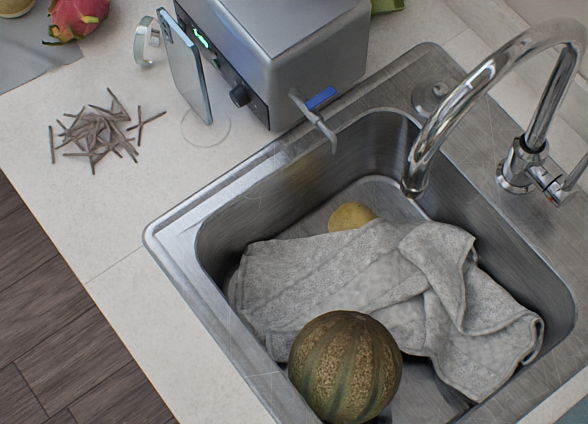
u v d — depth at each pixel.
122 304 1.064
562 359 1.026
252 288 1.200
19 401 1.930
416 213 1.269
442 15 1.222
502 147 1.136
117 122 1.164
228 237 1.172
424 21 1.218
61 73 1.195
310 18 1.025
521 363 1.142
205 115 1.132
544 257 1.077
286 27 1.020
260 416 1.008
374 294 1.166
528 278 1.131
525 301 1.169
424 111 1.152
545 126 0.989
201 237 1.110
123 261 1.086
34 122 1.166
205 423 1.006
